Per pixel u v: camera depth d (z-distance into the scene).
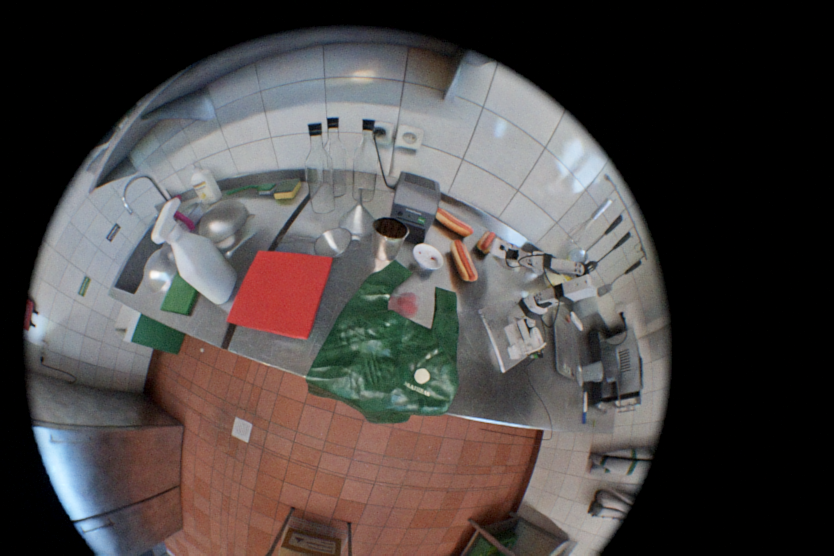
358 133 0.289
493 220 0.404
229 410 1.160
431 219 0.356
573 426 0.286
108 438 0.343
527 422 0.306
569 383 0.324
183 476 0.990
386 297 0.355
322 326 0.358
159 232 0.147
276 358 0.343
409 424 1.155
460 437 1.123
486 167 0.254
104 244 0.343
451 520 0.945
